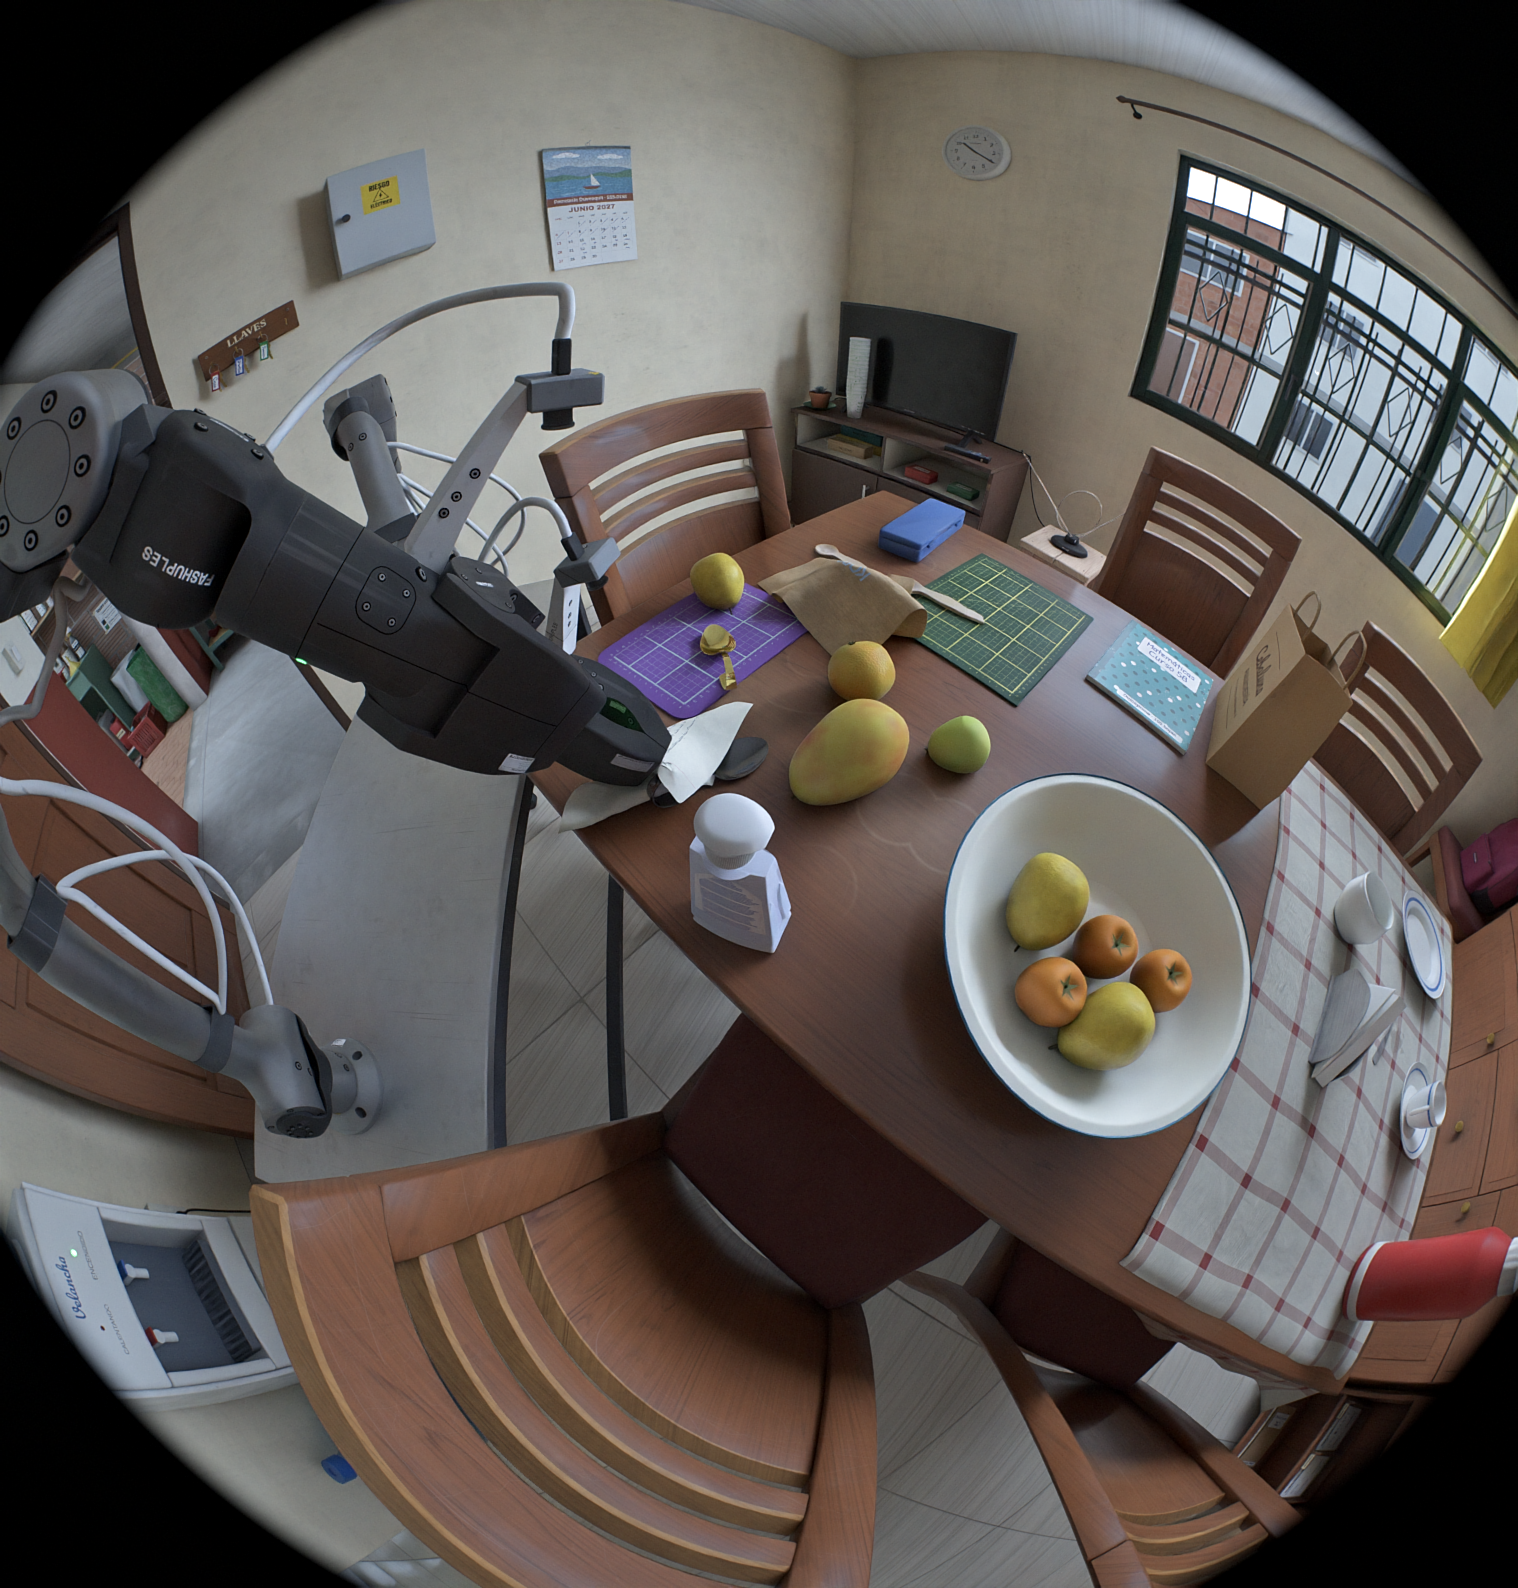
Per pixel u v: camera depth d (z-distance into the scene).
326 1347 0.065
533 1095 0.939
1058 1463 0.103
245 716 1.652
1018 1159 0.301
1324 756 0.608
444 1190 0.199
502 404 0.164
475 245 0.599
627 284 0.970
